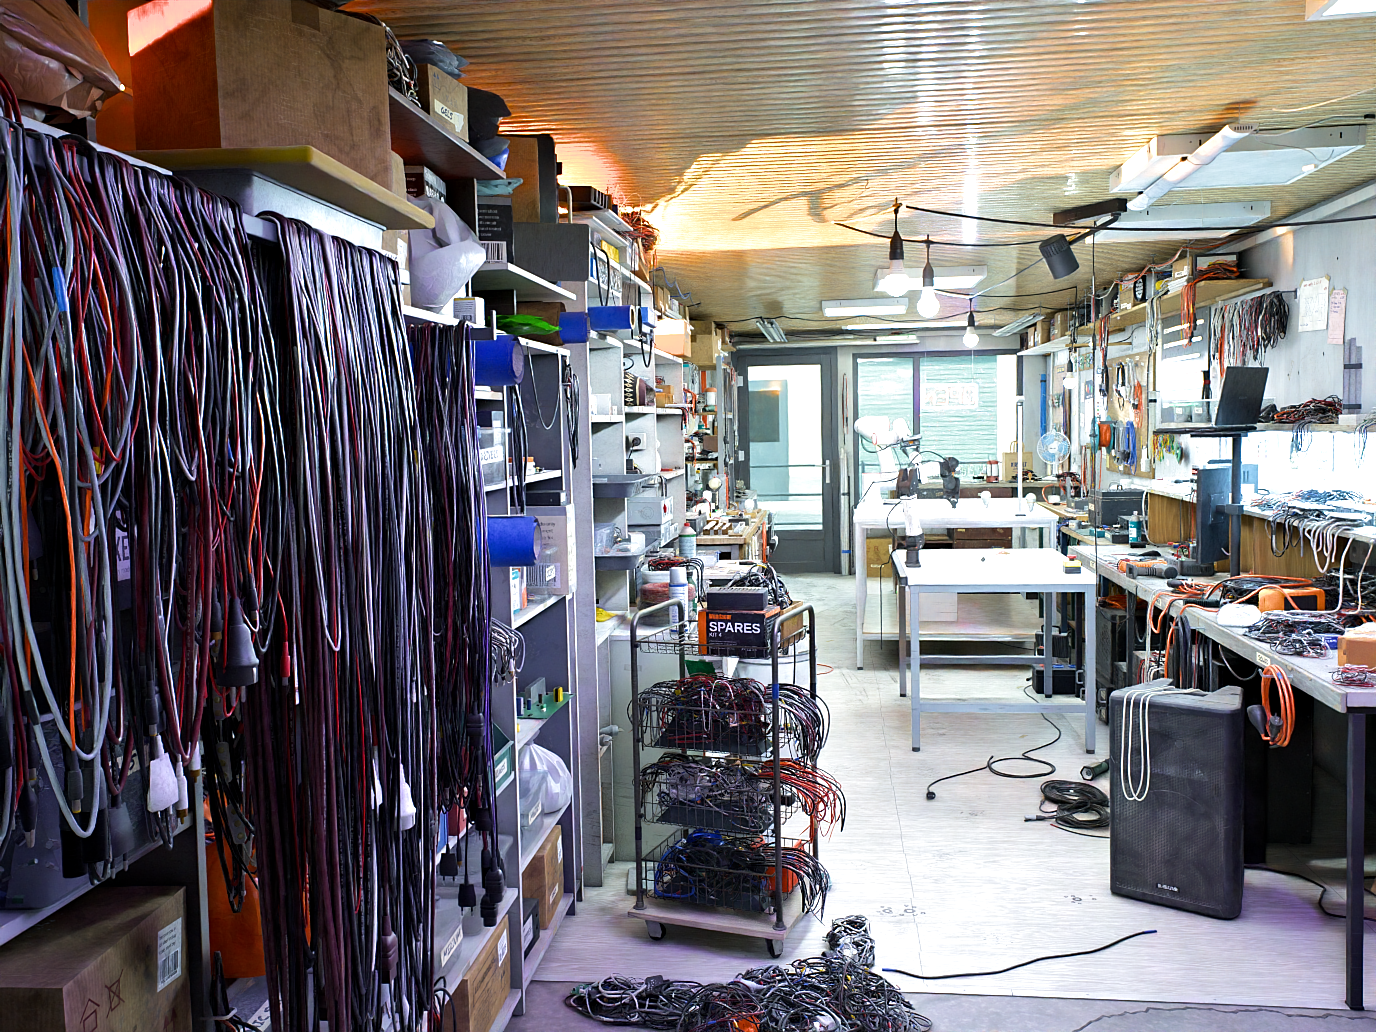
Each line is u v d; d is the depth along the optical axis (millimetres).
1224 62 2963
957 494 5984
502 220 3094
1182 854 3644
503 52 2749
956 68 2946
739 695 3433
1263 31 2739
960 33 2685
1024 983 3216
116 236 969
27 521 954
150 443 986
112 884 1554
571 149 3715
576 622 3878
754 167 4033
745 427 11751
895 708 6258
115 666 1083
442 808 2260
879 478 7847
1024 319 8868
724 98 3165
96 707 936
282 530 1241
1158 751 3739
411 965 1619
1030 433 11458
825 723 5978
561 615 3646
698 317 9732
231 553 1139
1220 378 6276
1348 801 3043
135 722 1085
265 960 1363
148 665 995
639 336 4639
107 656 929
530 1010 3130
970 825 4452
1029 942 3463
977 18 2595
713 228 5289
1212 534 4779
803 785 3351
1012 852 4171
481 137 2724
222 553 1111
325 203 1867
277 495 1222
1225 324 6130
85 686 927
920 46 2772
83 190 954
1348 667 3085
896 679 6950
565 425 3710
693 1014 2999
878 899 3787
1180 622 4044
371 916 1443
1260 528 4754
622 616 4359
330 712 1336
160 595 1028
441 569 2165
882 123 3478
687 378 8073
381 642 1532
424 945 1662
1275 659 3422
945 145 3780
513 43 2687
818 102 3229
